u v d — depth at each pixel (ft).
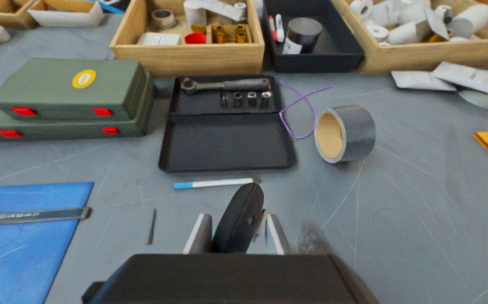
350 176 1.144
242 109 1.400
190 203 1.035
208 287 0.233
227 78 1.528
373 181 1.130
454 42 1.519
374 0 2.115
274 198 1.061
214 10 1.727
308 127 1.338
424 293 0.857
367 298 0.231
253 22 1.656
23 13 1.839
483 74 1.452
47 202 1.017
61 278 0.853
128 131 1.200
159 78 1.574
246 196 0.439
